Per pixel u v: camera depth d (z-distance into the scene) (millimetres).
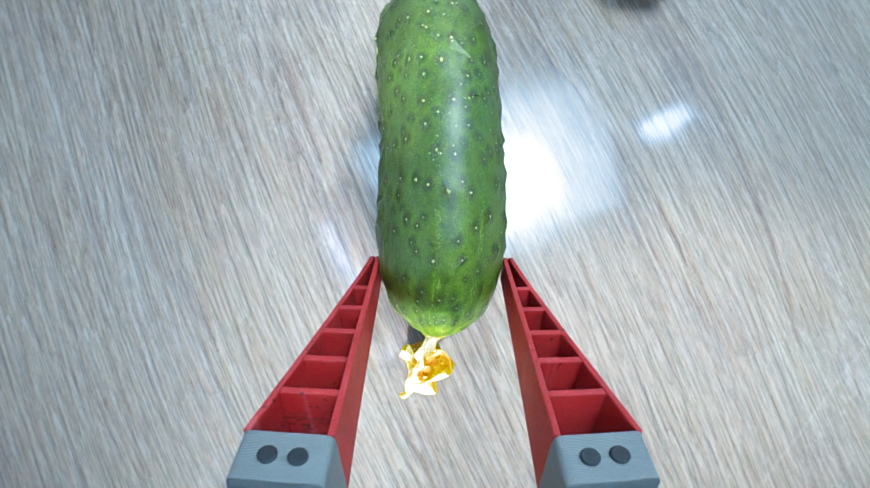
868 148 213
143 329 166
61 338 162
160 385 164
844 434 187
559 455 85
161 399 163
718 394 184
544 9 205
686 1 215
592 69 202
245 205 178
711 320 189
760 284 194
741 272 194
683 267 191
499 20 201
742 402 185
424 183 139
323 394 99
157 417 162
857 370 193
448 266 138
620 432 89
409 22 147
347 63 191
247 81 186
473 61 147
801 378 189
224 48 187
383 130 156
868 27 226
